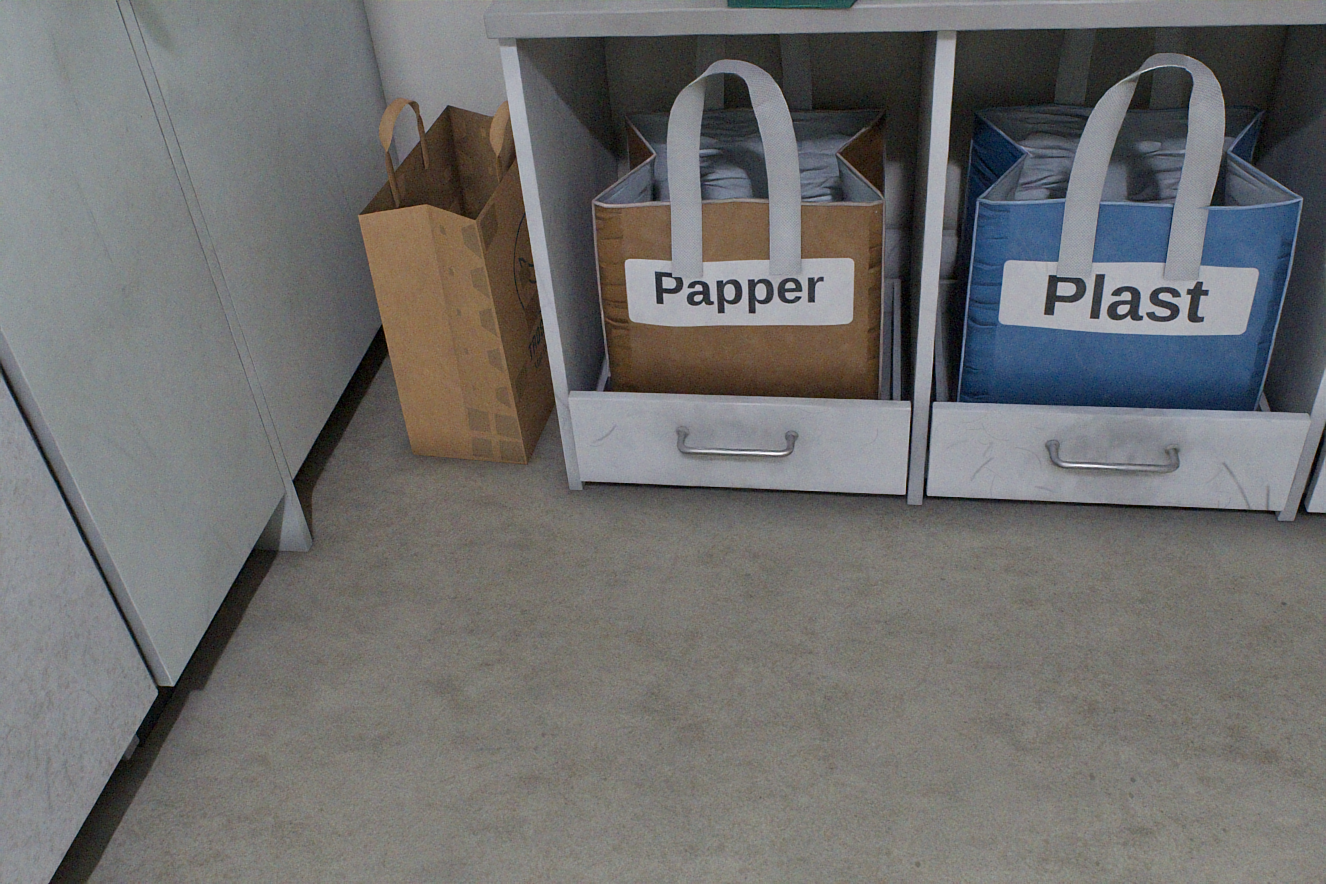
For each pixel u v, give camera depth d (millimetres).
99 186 1104
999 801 1197
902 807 1200
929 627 1373
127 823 1254
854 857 1163
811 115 1541
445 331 1562
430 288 1525
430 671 1379
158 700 1354
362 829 1227
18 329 1006
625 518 1549
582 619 1422
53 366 1051
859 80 1618
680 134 1306
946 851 1160
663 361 1482
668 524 1534
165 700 1368
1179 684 1288
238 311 1354
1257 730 1237
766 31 1167
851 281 1396
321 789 1268
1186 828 1159
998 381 1441
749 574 1457
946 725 1270
